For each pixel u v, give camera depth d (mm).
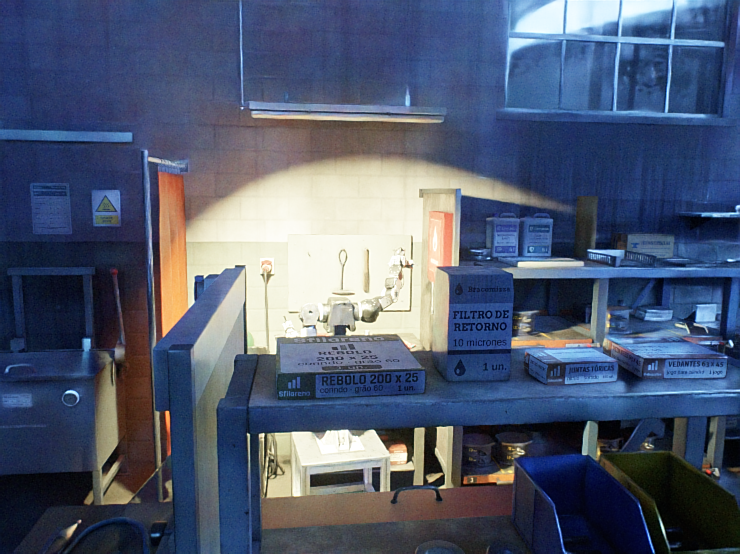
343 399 820
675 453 1138
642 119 3987
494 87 3849
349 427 812
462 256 3704
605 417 859
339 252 3819
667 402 868
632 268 3383
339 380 820
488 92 3848
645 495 982
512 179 3954
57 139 3524
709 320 4045
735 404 883
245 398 819
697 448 1139
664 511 1160
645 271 3391
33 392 3122
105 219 3661
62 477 3689
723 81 4101
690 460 1141
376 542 1052
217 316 1045
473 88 3833
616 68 4001
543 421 847
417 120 3658
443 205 3352
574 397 850
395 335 1031
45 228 3625
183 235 3548
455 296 882
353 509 1638
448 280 886
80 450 3198
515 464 1105
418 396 836
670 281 4117
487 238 3836
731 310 3496
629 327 3707
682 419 1144
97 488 3240
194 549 808
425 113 3646
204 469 928
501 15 3787
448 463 3261
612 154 4013
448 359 895
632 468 1143
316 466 2892
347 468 2933
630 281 4168
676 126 4041
